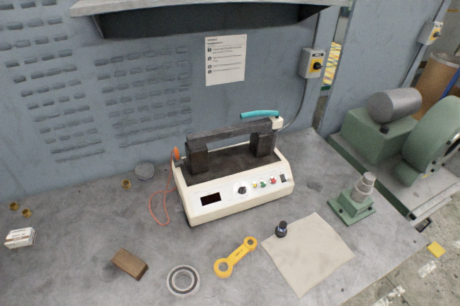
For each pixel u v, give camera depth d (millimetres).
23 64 556
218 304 572
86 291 571
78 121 723
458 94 2384
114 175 911
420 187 967
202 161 734
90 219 750
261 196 782
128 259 625
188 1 482
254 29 764
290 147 1069
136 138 854
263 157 834
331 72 1662
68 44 577
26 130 664
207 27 704
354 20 883
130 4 442
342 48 963
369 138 1061
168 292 590
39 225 714
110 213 775
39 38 537
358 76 1103
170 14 638
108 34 606
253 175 781
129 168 925
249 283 617
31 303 531
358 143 1134
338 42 3008
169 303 568
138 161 921
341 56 982
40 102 635
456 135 786
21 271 591
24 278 577
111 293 575
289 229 749
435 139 790
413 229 735
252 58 832
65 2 514
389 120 1010
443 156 867
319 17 792
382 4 880
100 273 614
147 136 868
